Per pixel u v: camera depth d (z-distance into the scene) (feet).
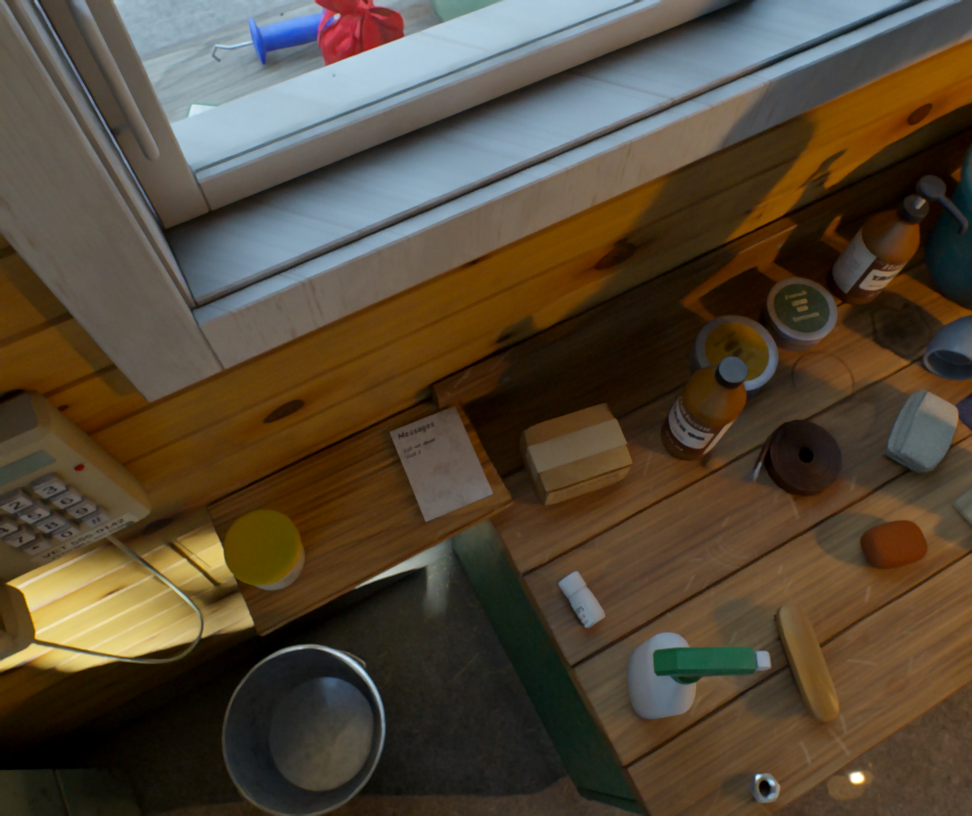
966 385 3.852
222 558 3.968
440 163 2.405
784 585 3.453
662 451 3.664
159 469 2.893
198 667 5.503
